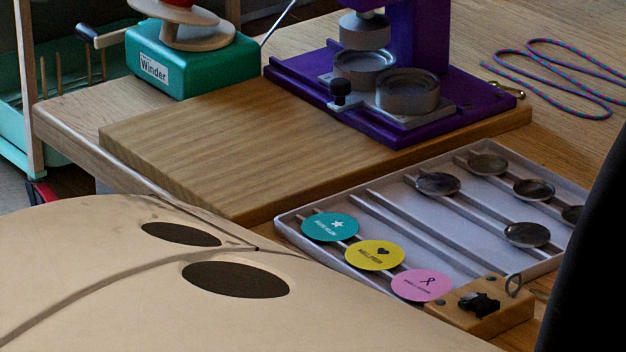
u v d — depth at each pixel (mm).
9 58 3302
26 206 3120
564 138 1660
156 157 1593
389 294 1398
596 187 77
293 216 1517
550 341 76
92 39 1789
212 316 157
